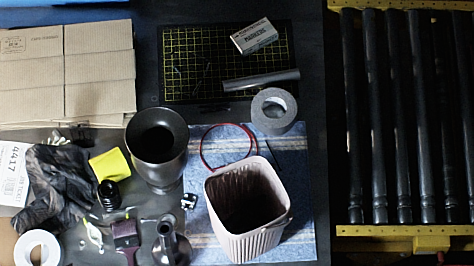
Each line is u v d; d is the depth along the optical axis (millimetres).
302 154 3292
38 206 3204
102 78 3337
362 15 3546
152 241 3164
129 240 3147
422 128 3337
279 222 2901
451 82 3512
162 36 3487
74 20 3519
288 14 3531
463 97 3391
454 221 3194
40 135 3323
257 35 3442
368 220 3347
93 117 3283
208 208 2998
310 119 3352
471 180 3257
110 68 3353
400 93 3396
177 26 3505
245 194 3134
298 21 3519
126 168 3187
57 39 3402
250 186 3098
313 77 3422
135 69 3353
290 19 3519
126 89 3318
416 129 3350
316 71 3432
